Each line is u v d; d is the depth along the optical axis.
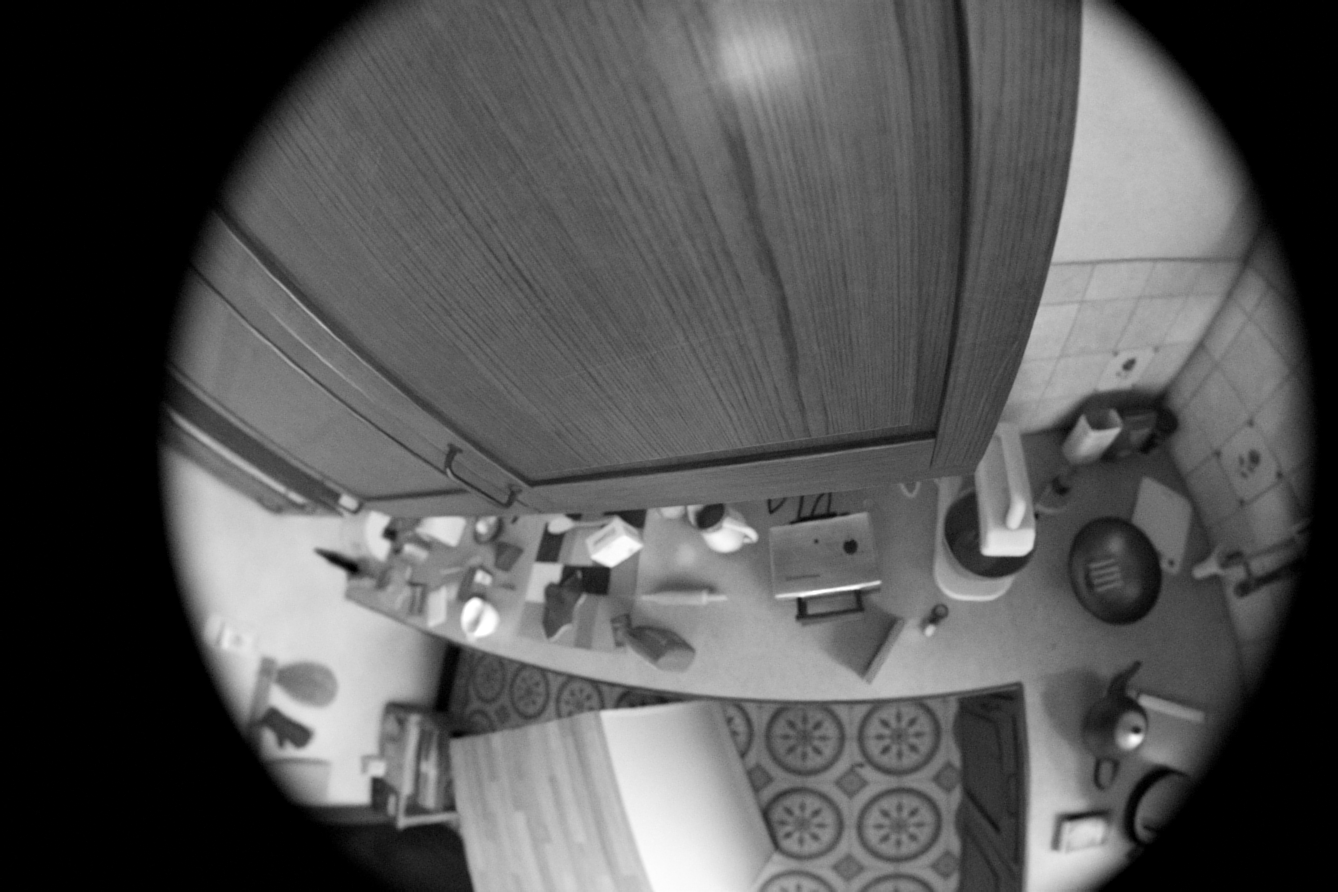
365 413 0.322
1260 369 0.339
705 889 0.618
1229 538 0.437
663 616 0.907
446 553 1.298
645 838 0.621
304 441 0.402
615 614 0.945
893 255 0.180
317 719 0.995
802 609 0.716
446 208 0.154
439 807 1.254
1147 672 0.453
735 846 0.865
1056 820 0.373
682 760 0.980
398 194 0.141
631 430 0.332
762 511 0.994
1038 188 0.131
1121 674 0.442
